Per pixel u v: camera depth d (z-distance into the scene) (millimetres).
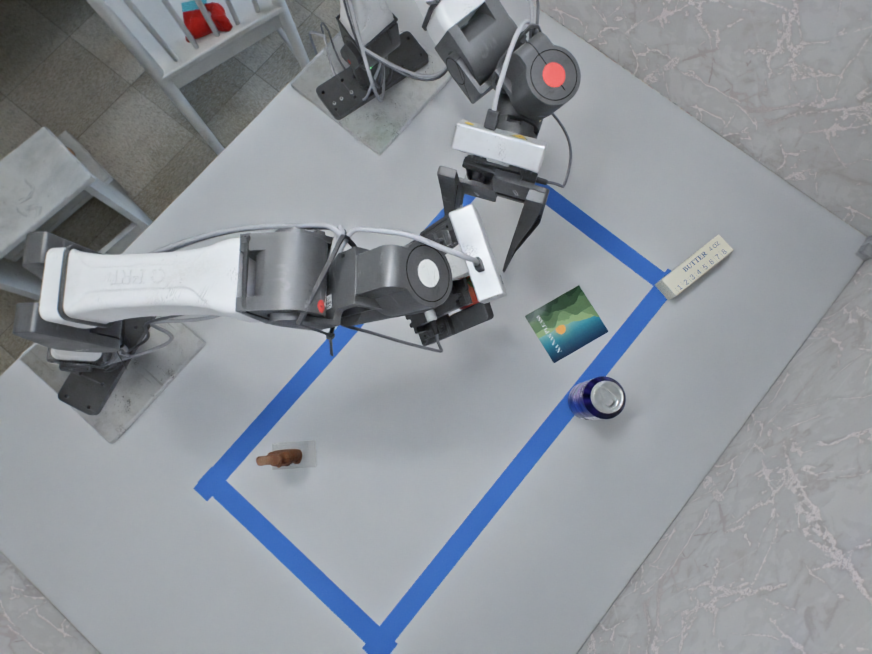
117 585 841
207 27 1434
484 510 853
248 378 897
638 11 876
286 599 833
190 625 828
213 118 1923
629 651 700
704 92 915
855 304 838
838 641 453
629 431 872
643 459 864
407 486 861
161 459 875
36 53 1980
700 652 585
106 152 1904
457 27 582
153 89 1947
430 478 863
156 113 1929
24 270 1591
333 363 900
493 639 819
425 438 875
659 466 862
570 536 844
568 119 975
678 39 867
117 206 1508
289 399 889
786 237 929
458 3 579
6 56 1979
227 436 880
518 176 581
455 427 877
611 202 945
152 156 1899
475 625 823
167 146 1905
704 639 594
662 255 926
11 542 855
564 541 843
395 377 894
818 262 920
